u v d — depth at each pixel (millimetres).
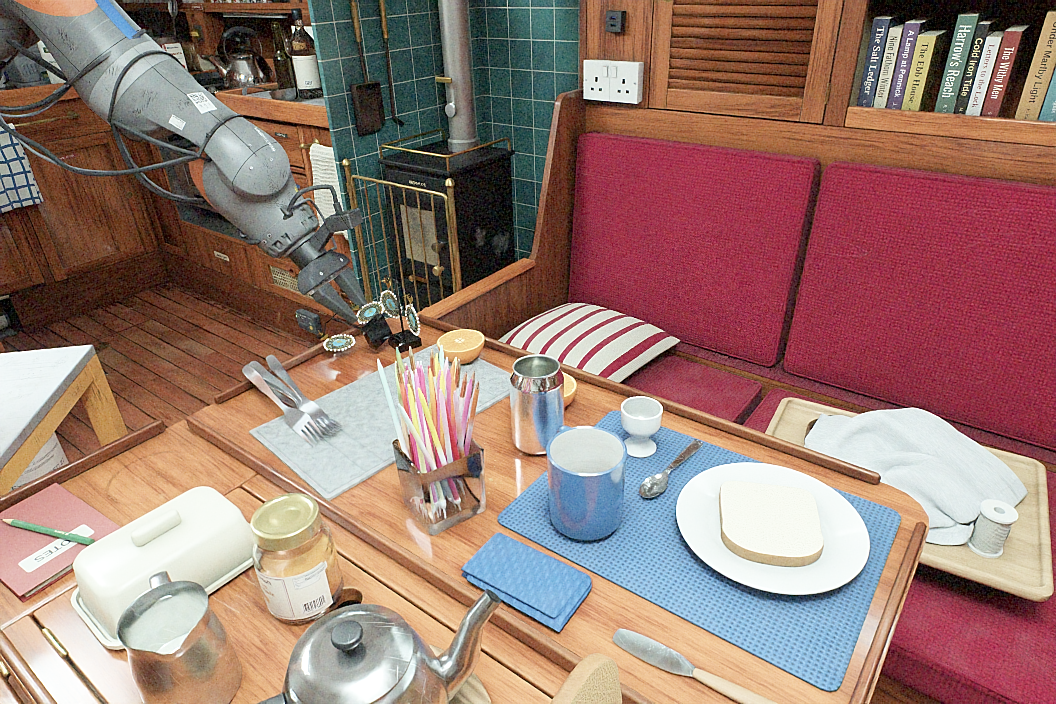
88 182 2872
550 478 691
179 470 839
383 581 679
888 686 996
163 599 561
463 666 517
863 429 1130
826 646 594
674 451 838
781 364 1570
